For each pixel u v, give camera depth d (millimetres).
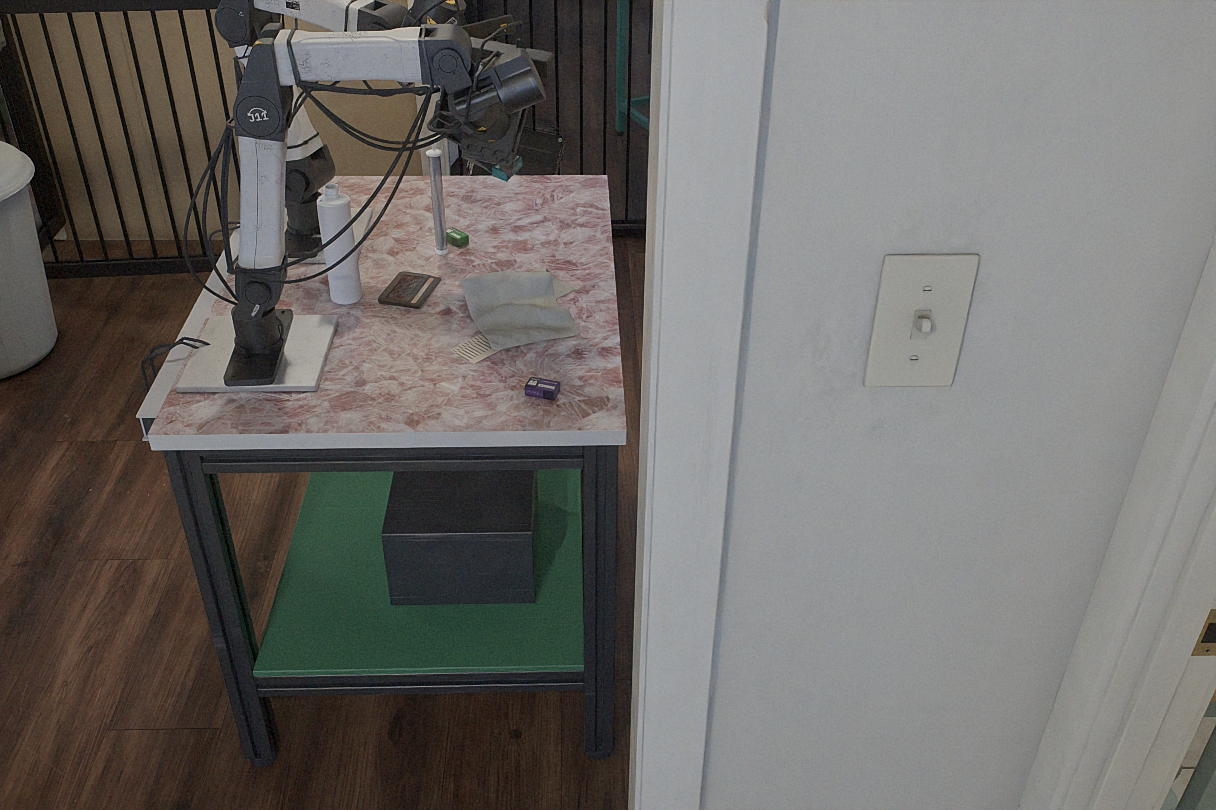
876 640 1052
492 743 2005
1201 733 2041
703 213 785
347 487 2208
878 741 1135
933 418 910
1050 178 795
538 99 1497
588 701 1893
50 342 2989
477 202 2157
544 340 1754
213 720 2039
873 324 853
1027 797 1179
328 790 1922
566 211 2129
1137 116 771
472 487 1958
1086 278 841
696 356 851
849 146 776
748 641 1047
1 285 2777
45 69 3258
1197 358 853
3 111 4343
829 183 791
